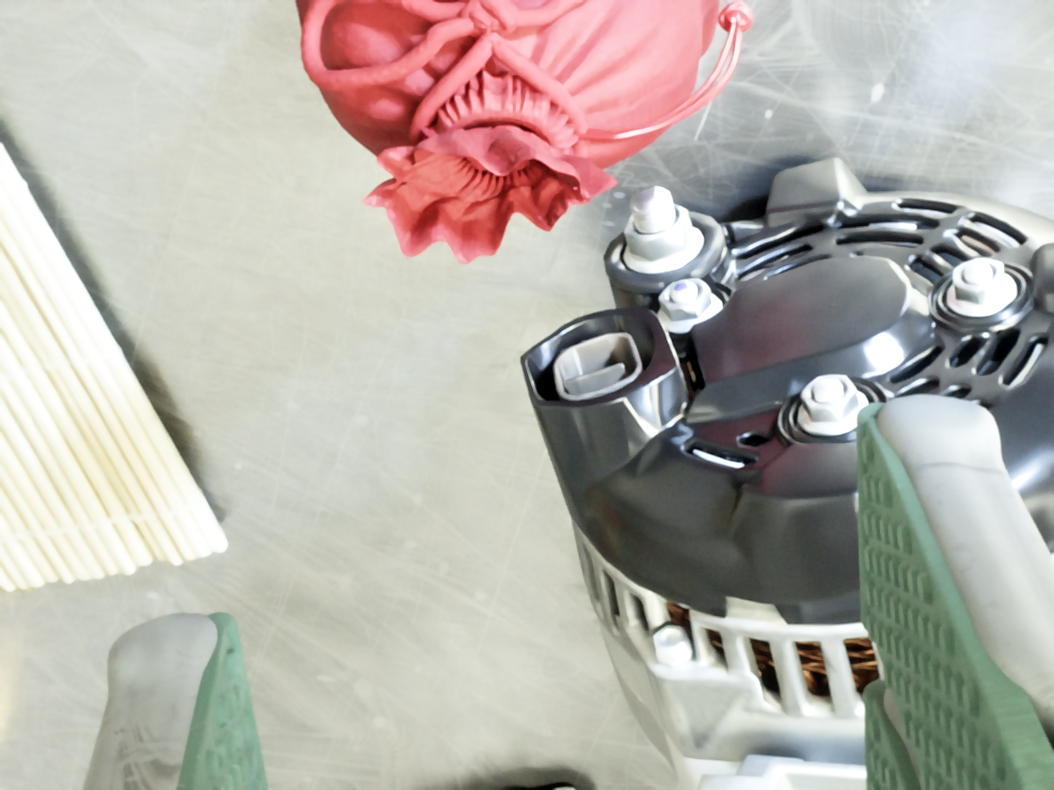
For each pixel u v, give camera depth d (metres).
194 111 0.502
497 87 0.422
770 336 0.444
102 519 0.570
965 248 0.460
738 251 0.483
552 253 0.525
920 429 0.206
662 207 0.469
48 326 0.532
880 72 0.491
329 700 0.626
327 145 0.507
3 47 0.493
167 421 0.561
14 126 0.506
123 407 0.545
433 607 0.601
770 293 0.456
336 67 0.442
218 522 0.583
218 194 0.516
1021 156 0.504
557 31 0.426
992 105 0.496
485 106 0.417
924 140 0.502
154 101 0.501
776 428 0.429
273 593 0.599
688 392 0.440
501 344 0.543
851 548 0.407
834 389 0.421
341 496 0.576
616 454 0.440
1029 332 0.431
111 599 0.602
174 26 0.488
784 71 0.492
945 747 0.186
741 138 0.503
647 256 0.473
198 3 0.484
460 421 0.559
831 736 0.433
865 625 0.224
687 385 0.451
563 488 0.452
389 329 0.541
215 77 0.496
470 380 0.550
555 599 0.598
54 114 0.504
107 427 0.550
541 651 0.611
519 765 0.641
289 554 0.590
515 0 0.428
